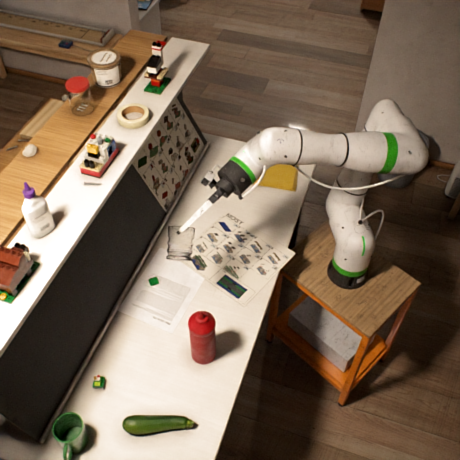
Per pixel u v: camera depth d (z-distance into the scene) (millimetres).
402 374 2456
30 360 1508
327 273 2078
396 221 3076
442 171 3356
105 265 1782
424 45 2879
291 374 2453
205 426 1549
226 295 1847
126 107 1779
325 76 4037
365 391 2401
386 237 2996
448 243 2971
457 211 3024
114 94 1868
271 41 4362
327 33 4451
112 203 1837
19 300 1306
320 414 2330
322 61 4172
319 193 3220
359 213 1954
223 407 1587
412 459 2209
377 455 2218
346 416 2325
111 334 1744
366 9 4664
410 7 2764
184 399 1602
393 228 3041
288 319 2413
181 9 4703
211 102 3812
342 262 1957
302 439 2259
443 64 2919
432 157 3360
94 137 1595
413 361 2499
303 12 4683
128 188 1911
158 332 1750
